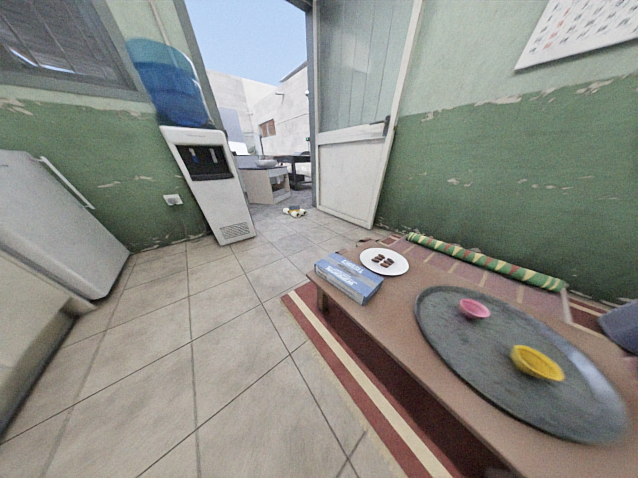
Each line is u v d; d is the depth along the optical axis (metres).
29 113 0.733
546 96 0.673
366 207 1.500
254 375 0.528
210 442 0.404
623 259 0.680
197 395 0.485
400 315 0.449
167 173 1.111
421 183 1.170
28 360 0.532
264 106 6.225
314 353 0.584
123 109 0.882
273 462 0.377
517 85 0.715
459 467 0.366
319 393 0.486
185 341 0.628
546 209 0.784
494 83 0.760
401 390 0.487
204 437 0.412
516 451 0.242
